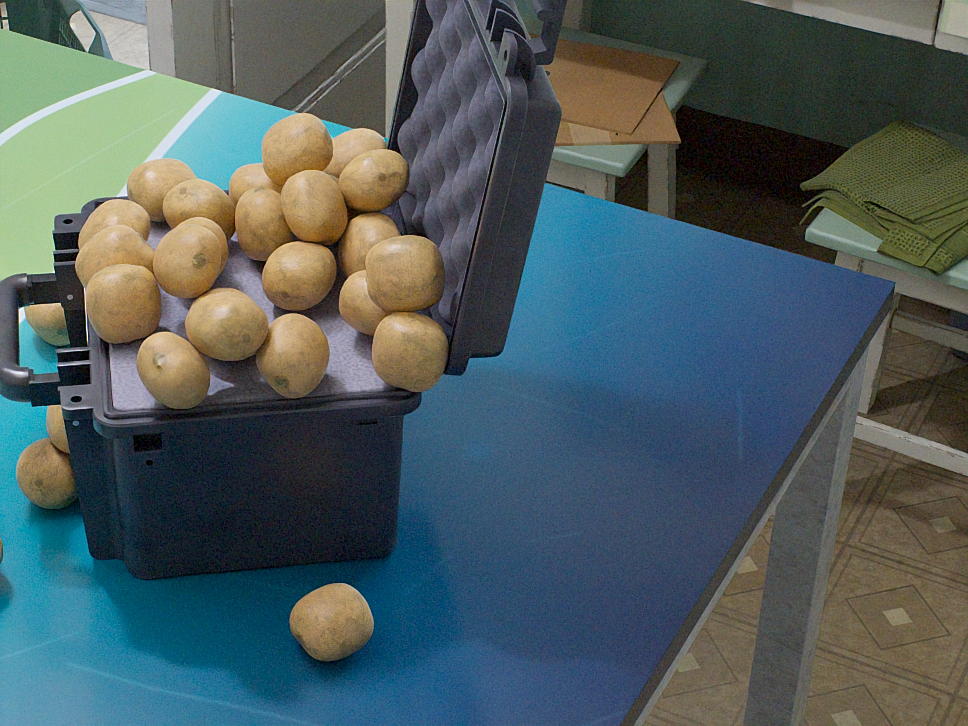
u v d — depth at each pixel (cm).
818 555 178.8
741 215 330.3
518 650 131.3
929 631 252.7
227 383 129.2
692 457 148.1
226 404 127.3
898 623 253.6
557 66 273.0
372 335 131.6
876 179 250.5
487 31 123.8
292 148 138.2
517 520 141.7
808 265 169.4
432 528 140.7
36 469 138.0
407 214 142.6
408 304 127.1
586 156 255.9
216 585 135.2
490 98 123.6
